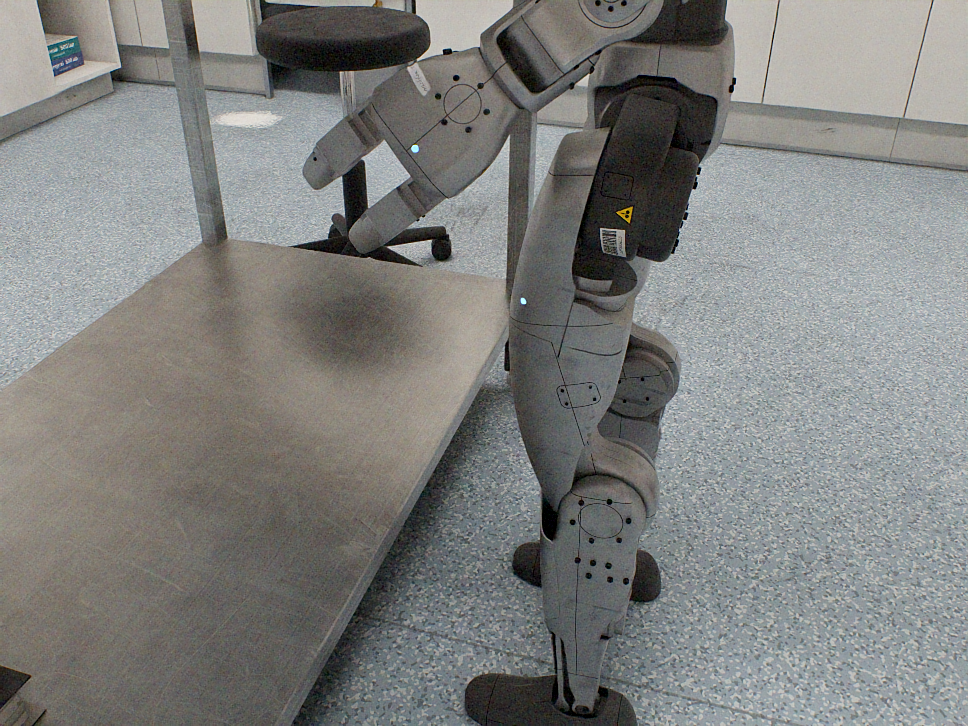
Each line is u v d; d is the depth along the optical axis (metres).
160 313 1.457
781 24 2.532
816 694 1.085
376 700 1.072
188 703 0.834
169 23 1.471
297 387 1.281
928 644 1.150
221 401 1.249
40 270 2.019
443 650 1.136
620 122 0.672
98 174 2.527
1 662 0.869
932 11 2.402
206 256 1.636
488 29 0.554
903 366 1.717
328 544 1.015
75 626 0.909
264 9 3.024
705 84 0.689
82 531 1.026
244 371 1.314
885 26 2.456
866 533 1.325
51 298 1.908
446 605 1.200
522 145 1.399
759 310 1.898
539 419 0.790
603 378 0.751
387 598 1.209
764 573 1.255
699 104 0.702
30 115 2.872
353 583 0.965
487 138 0.567
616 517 0.823
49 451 1.150
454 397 1.264
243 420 1.212
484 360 1.347
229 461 1.138
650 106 0.693
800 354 1.750
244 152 2.690
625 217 0.659
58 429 1.190
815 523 1.342
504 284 1.556
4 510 1.054
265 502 1.073
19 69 2.711
